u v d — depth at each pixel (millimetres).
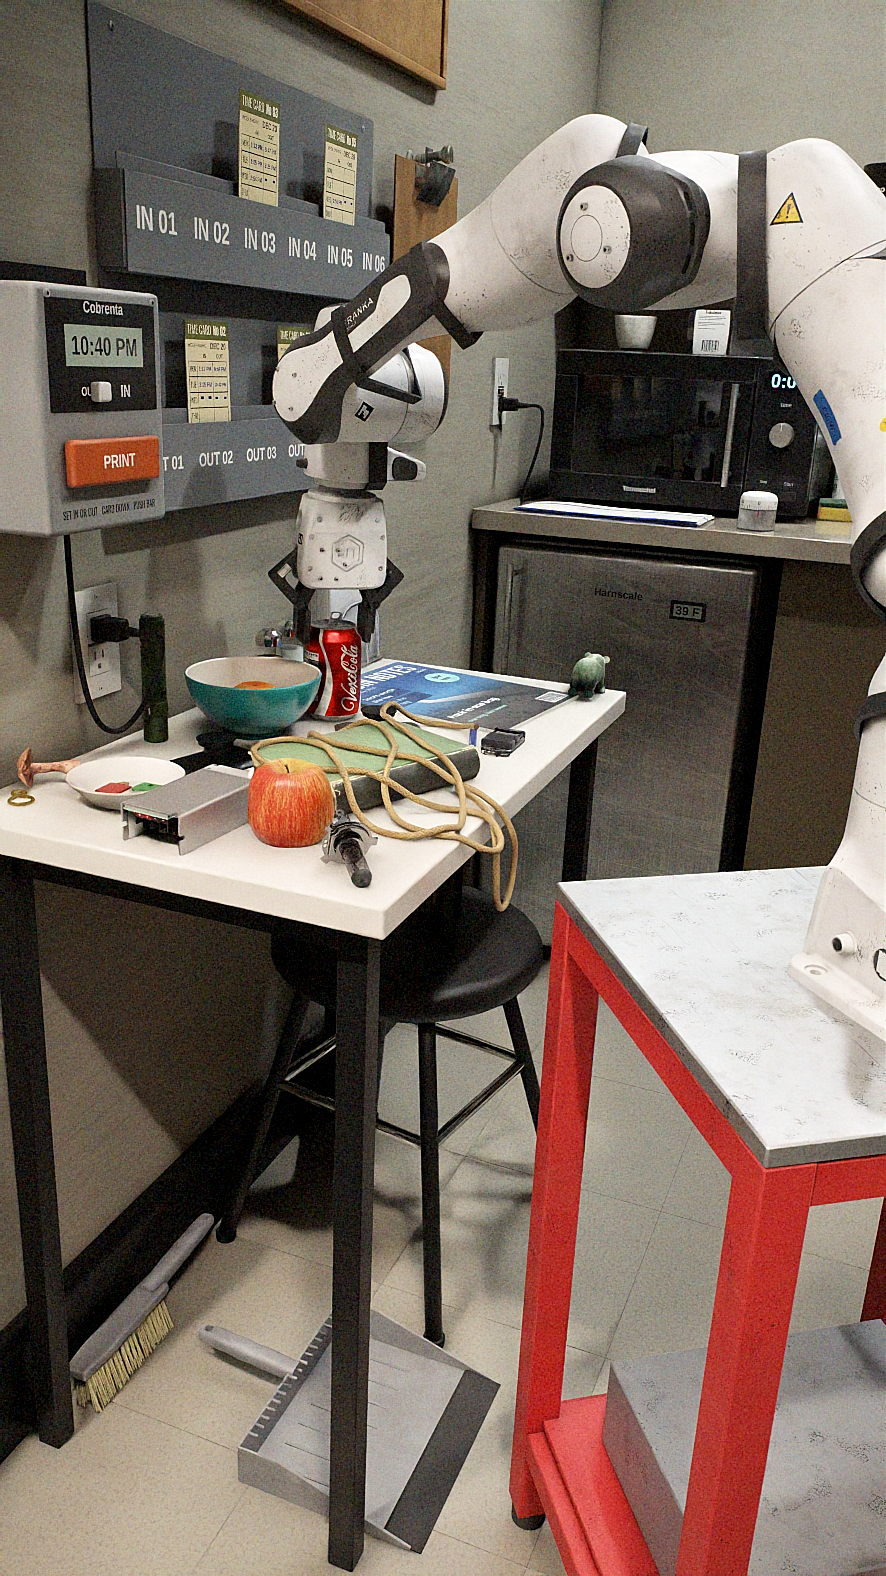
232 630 1536
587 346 2663
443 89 1812
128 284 1238
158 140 1245
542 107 2235
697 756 2252
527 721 1462
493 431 2273
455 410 2088
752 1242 748
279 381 1186
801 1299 1632
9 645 1167
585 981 1078
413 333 1086
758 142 2426
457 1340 1538
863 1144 741
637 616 2218
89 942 1364
